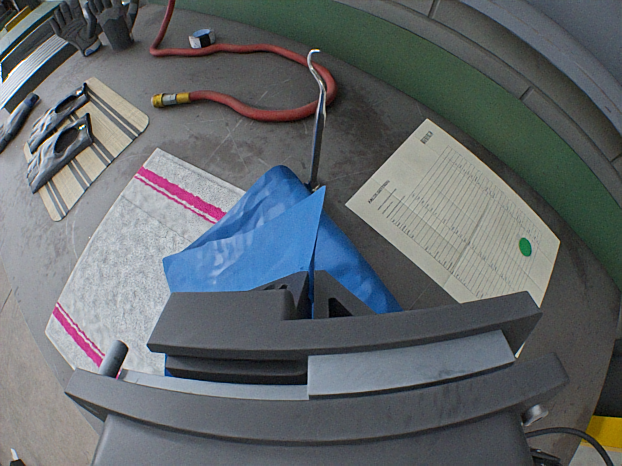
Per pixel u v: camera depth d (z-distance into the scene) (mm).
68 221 317
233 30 492
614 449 174
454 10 288
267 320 52
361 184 362
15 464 504
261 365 54
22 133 381
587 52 164
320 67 424
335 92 404
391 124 405
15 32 662
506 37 267
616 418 218
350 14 361
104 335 265
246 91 415
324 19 397
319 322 51
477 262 332
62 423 806
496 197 372
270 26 477
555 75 252
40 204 323
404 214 350
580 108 253
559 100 275
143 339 270
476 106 360
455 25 309
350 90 428
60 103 392
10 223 305
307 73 438
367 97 424
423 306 309
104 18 375
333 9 368
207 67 438
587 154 292
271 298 58
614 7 89
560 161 308
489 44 297
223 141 375
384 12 366
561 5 155
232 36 482
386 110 416
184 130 381
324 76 420
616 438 182
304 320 52
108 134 374
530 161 356
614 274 326
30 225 308
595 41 152
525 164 368
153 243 311
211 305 57
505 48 283
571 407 251
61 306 269
